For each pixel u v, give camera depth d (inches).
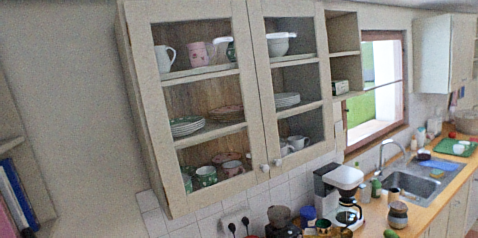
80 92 33.15
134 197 39.32
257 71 33.25
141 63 25.43
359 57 51.13
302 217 54.66
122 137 37.20
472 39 83.17
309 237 49.10
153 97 26.64
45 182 32.05
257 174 35.65
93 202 35.92
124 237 39.12
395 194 55.61
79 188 34.61
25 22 28.47
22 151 29.47
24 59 28.97
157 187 30.61
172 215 29.62
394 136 82.19
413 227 48.58
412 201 57.11
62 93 31.90
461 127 91.88
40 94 30.46
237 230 51.10
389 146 81.10
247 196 51.18
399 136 84.43
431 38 76.59
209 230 47.47
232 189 33.76
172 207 29.49
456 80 78.85
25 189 30.13
